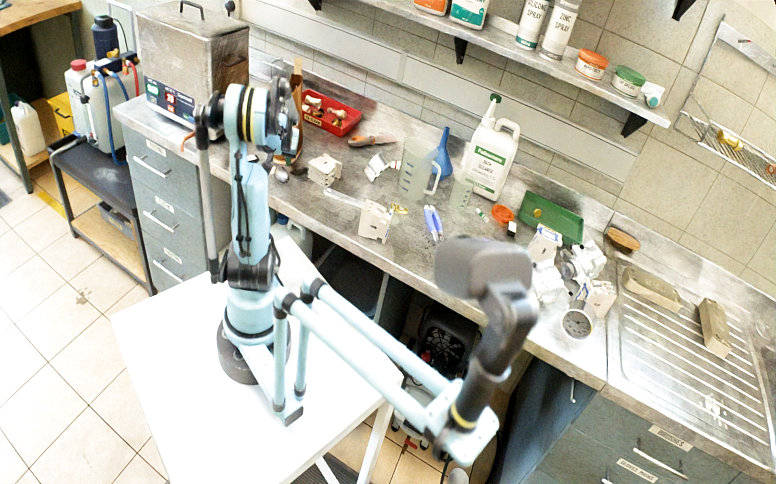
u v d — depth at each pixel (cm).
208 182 55.9
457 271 32.7
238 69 123.3
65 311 173.0
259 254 67.2
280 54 163.7
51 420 139.3
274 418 75.1
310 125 146.2
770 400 93.3
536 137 129.1
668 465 93.7
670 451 91.6
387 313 133.3
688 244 123.1
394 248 107.5
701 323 111.3
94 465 133.2
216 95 52.7
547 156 133.5
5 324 160.3
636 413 89.2
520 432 148.0
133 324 82.4
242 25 119.0
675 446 90.3
